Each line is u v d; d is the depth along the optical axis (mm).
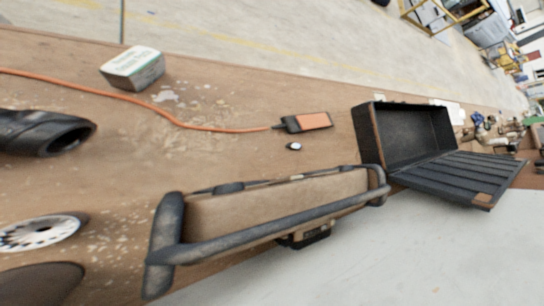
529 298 203
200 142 354
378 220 461
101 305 250
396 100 817
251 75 442
